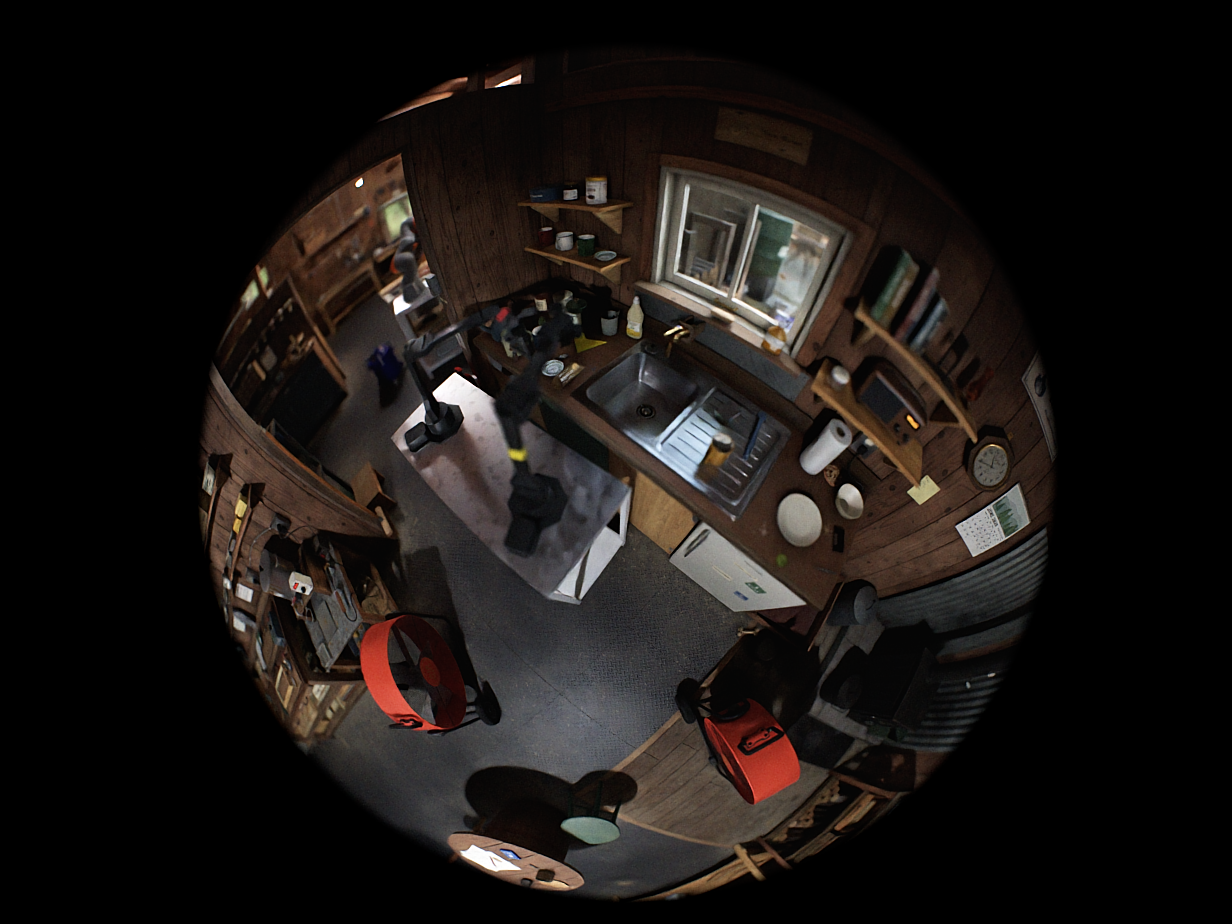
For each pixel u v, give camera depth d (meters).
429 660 1.066
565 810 0.906
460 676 1.263
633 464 1.061
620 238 1.027
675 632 1.575
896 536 1.021
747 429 1.128
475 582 1.647
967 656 0.645
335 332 3.121
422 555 1.687
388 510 1.795
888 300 0.421
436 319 2.499
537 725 1.256
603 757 1.174
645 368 1.363
